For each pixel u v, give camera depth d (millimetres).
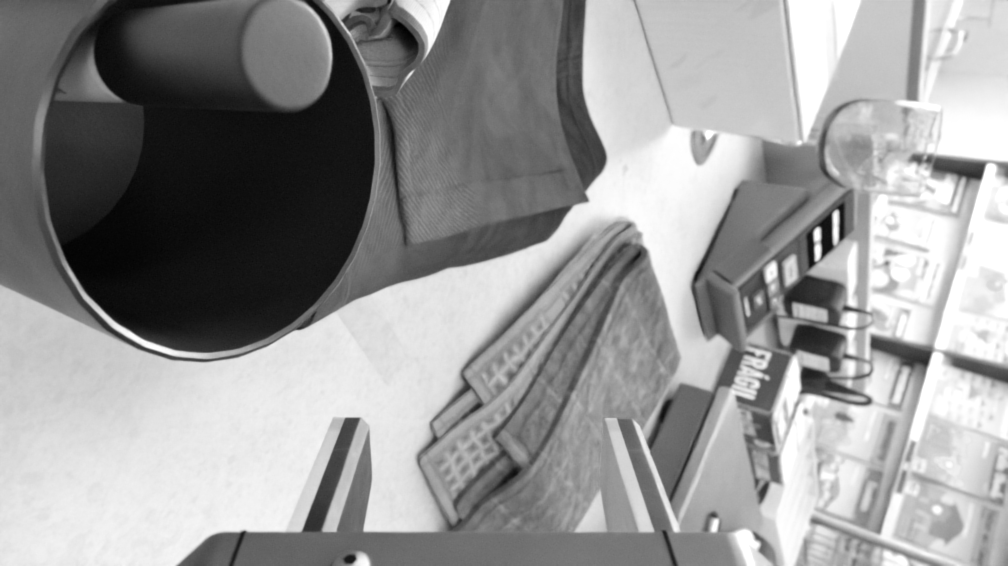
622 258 485
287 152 209
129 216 234
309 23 118
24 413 234
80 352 245
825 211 718
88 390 250
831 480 2659
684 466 665
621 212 553
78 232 232
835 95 2065
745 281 701
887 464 2665
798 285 857
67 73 145
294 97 118
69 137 224
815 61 519
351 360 350
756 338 945
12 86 131
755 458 897
